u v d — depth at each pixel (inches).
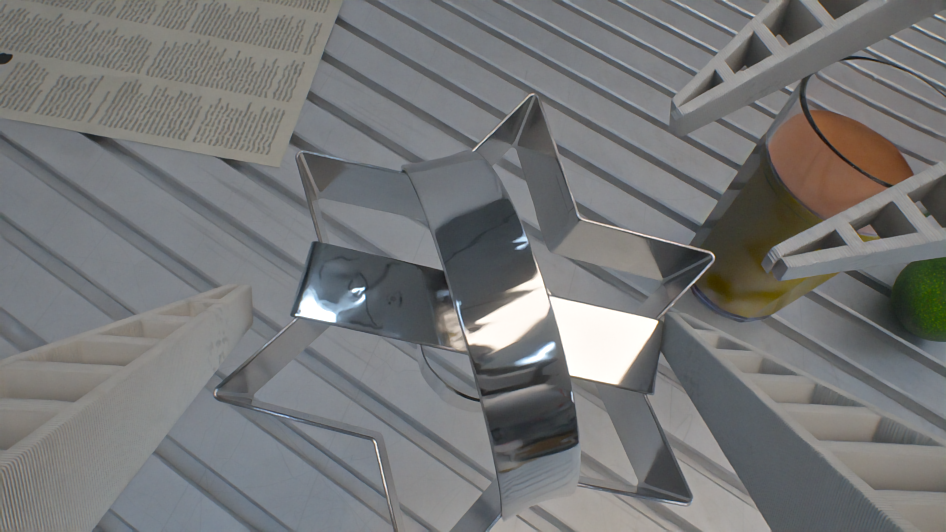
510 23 19.30
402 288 4.28
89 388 2.77
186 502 10.90
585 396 13.66
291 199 15.14
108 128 14.78
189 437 11.47
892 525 2.11
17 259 12.74
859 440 3.04
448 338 4.24
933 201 3.88
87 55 15.86
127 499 10.78
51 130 14.52
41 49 15.72
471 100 17.67
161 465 11.15
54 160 14.11
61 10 16.54
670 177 16.92
